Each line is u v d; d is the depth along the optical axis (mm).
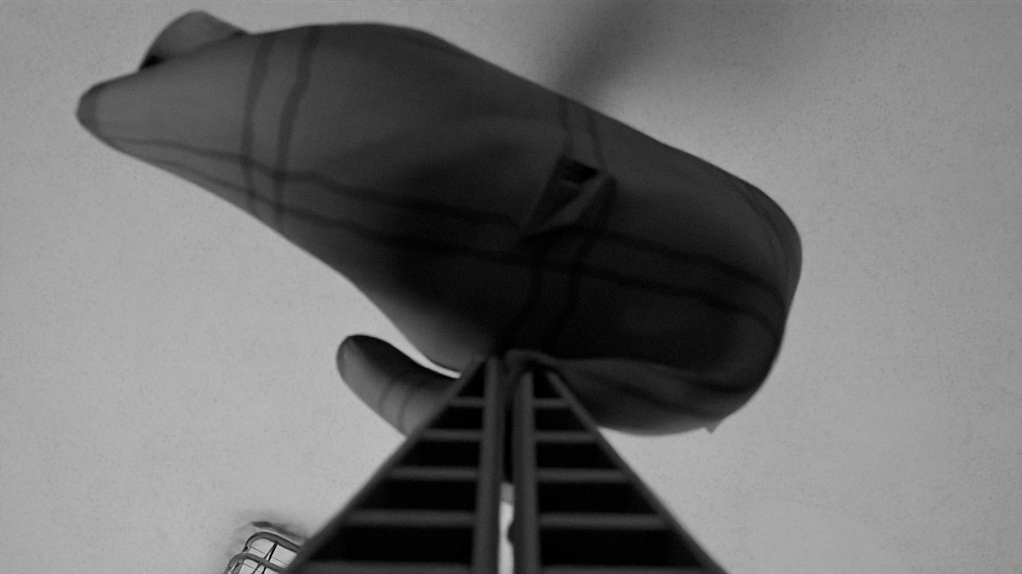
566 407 123
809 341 469
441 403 123
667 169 162
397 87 140
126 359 499
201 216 483
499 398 126
